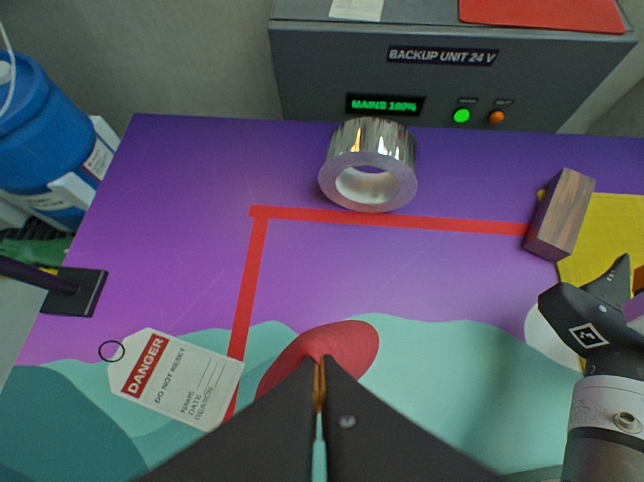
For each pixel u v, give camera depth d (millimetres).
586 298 244
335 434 64
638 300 204
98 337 355
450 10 437
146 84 1026
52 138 756
